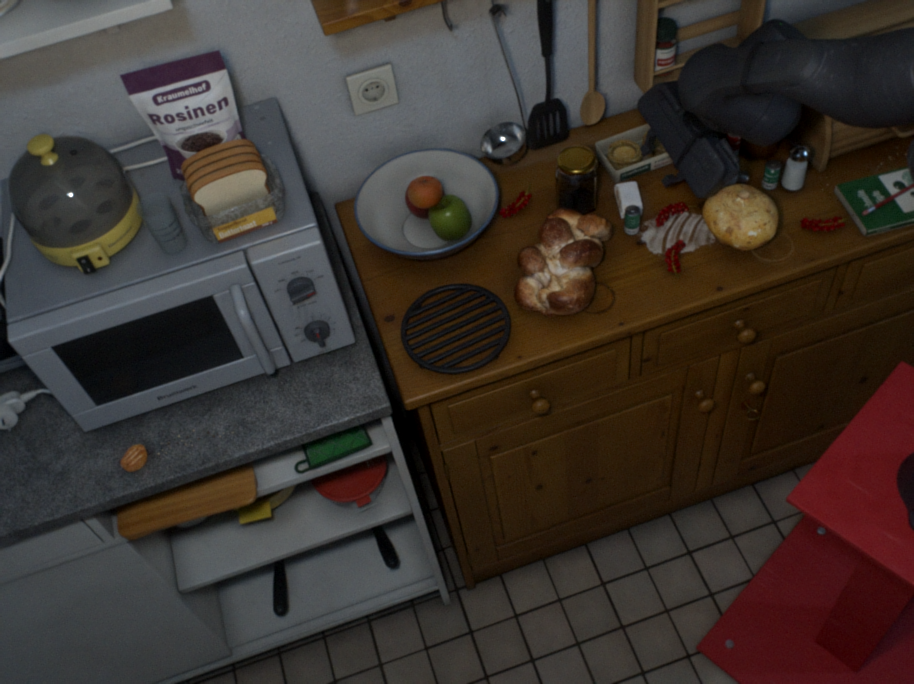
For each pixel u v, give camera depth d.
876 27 1.618
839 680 1.983
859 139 1.656
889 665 1.988
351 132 1.665
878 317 1.815
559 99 1.688
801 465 2.282
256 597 2.128
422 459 2.338
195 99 1.308
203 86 1.300
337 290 1.397
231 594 2.139
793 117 1.346
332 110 1.617
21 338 1.274
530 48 1.647
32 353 1.304
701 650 2.051
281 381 1.496
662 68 1.705
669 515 2.254
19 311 1.296
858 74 1.112
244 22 1.443
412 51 1.577
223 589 2.149
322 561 2.160
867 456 1.512
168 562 1.821
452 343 1.550
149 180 1.420
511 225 1.686
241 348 1.428
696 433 1.949
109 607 1.731
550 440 1.785
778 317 1.689
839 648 1.968
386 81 1.594
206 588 2.047
